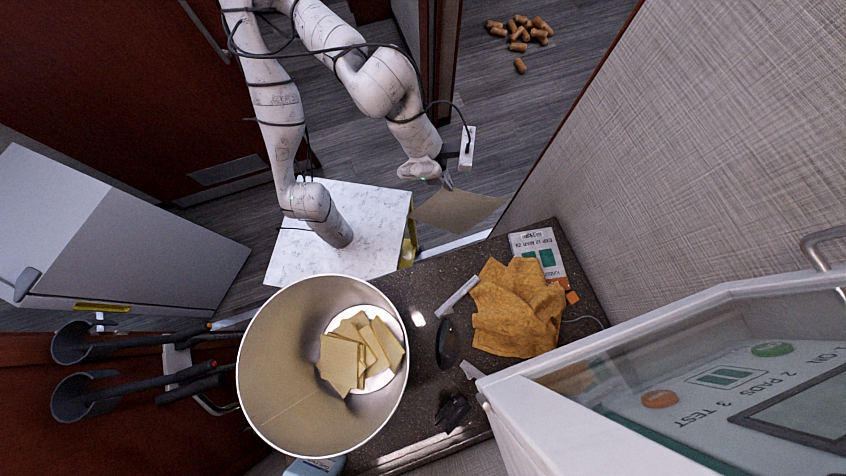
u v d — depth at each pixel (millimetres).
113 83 1077
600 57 2237
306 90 2155
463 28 2324
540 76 2186
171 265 1314
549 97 2131
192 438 894
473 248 792
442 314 725
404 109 487
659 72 425
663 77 422
